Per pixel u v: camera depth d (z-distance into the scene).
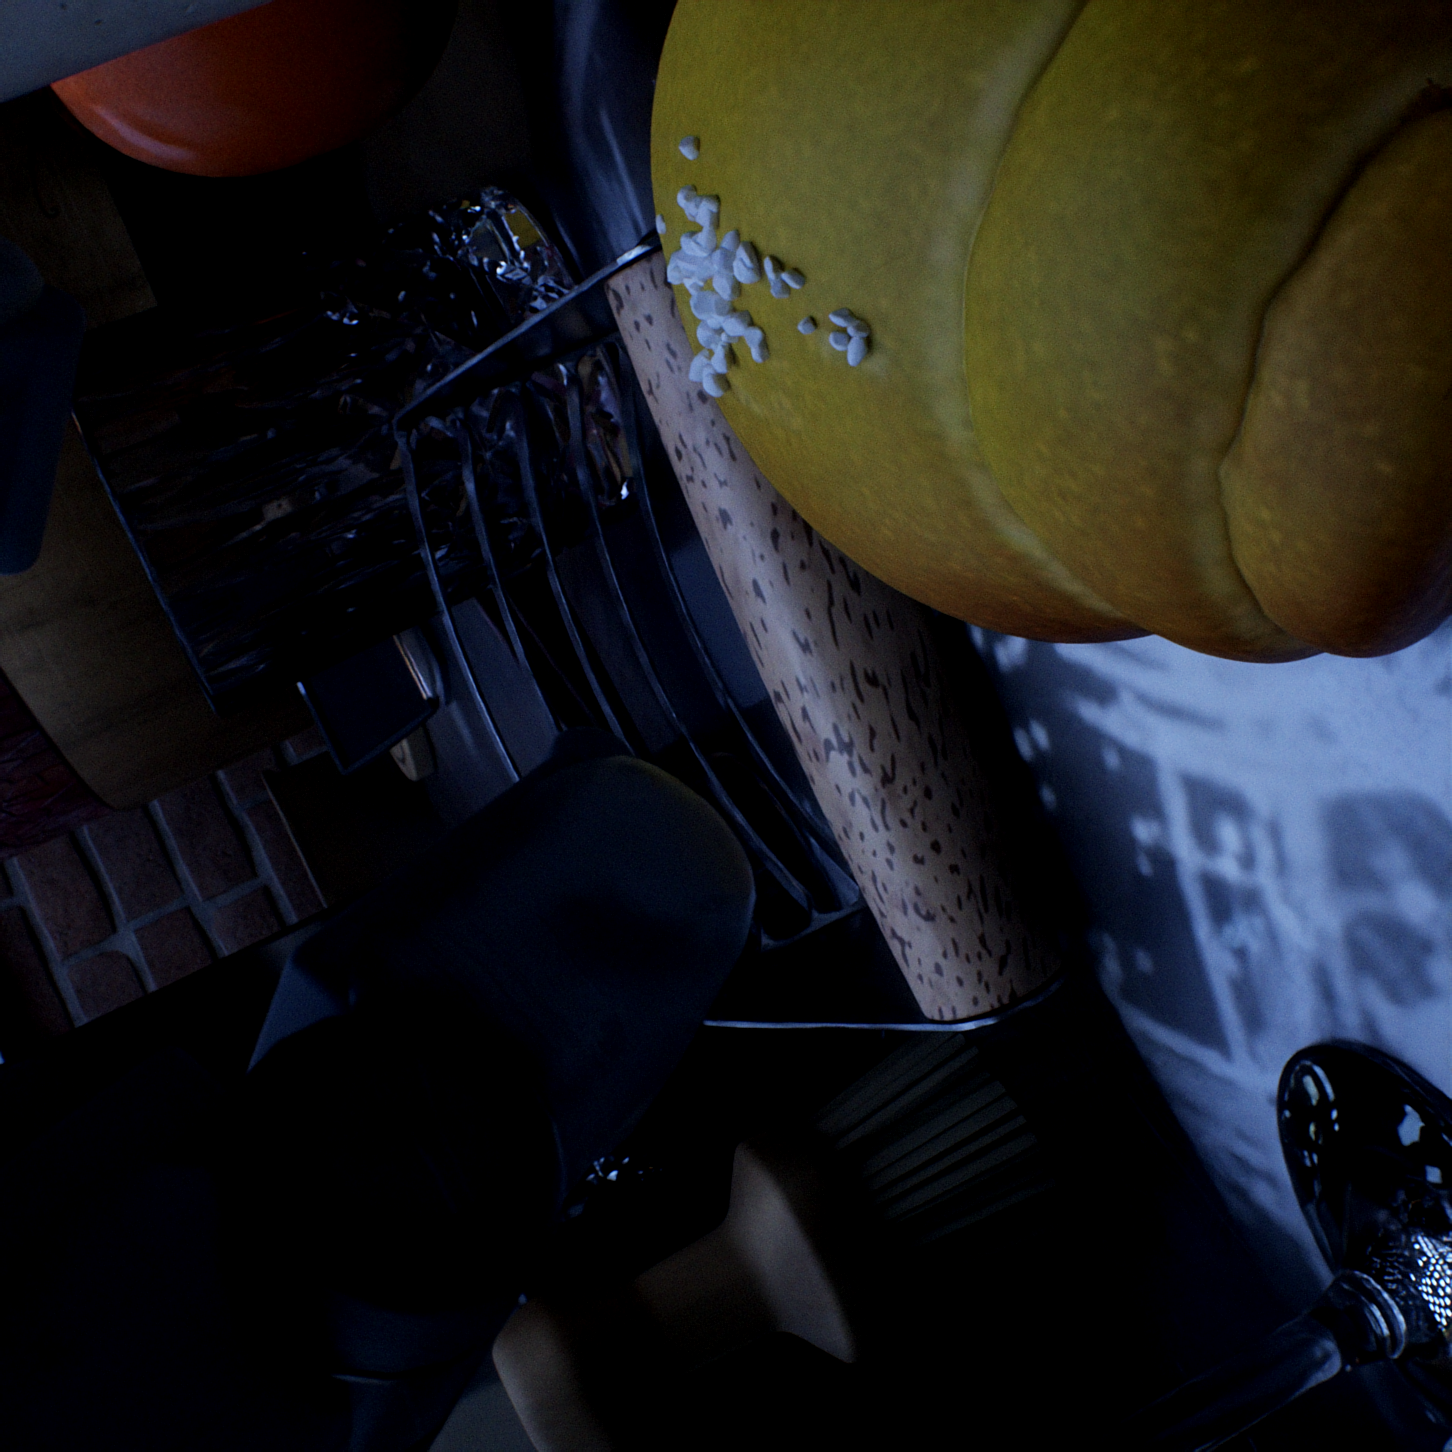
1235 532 0.126
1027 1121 0.364
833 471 0.151
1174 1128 0.294
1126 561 0.133
